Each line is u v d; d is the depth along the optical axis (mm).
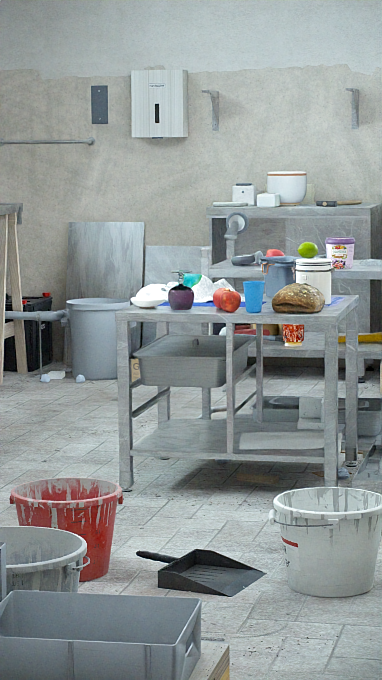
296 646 3694
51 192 8328
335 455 5138
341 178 7977
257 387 5726
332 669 3533
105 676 2916
